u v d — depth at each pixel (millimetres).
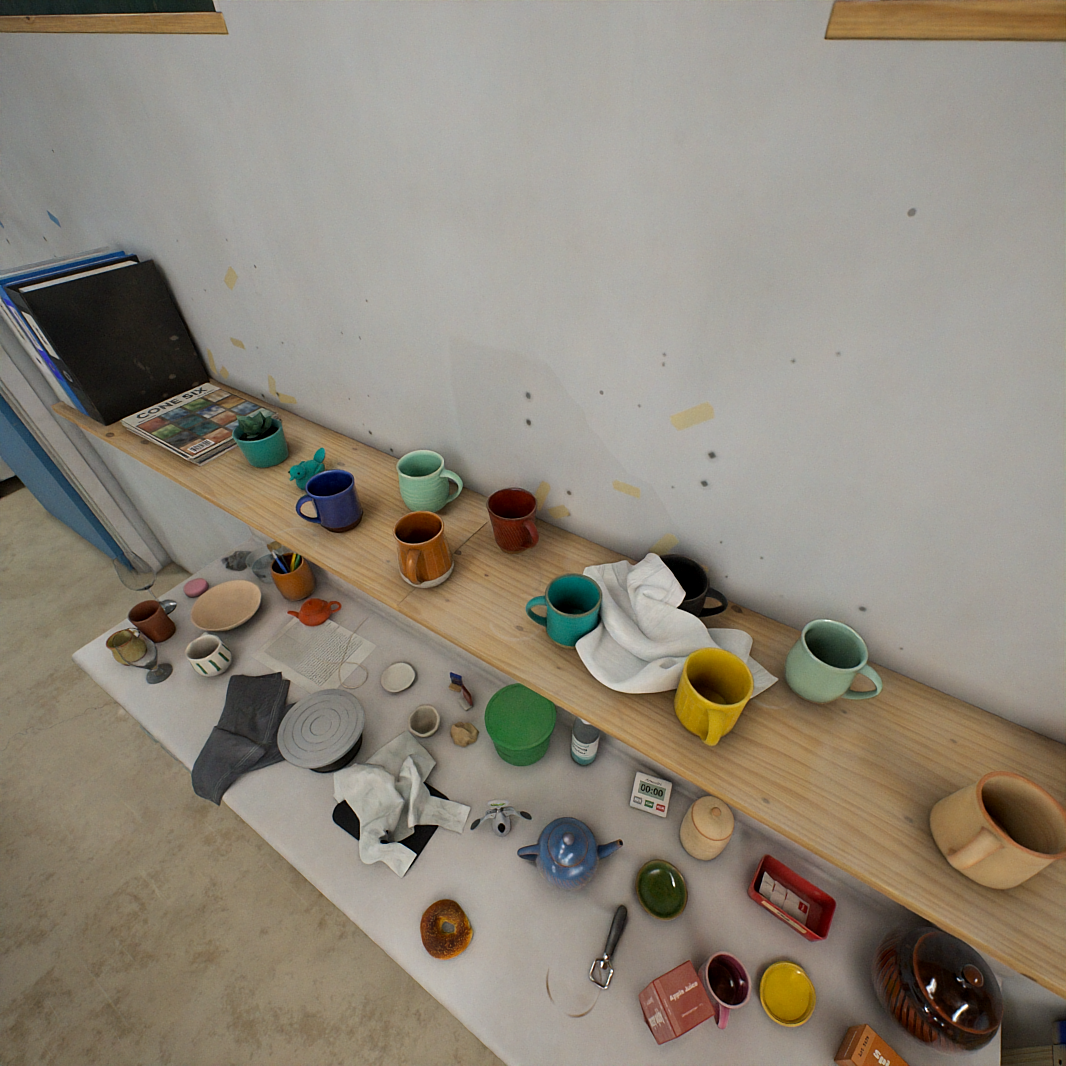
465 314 806
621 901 1114
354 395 1090
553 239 659
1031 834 569
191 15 754
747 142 499
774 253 540
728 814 1104
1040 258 439
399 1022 1625
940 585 650
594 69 531
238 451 1153
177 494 2201
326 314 985
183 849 1967
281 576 1612
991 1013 852
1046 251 435
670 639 759
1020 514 558
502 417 893
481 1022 976
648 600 748
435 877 1144
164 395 1302
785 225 521
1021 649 642
